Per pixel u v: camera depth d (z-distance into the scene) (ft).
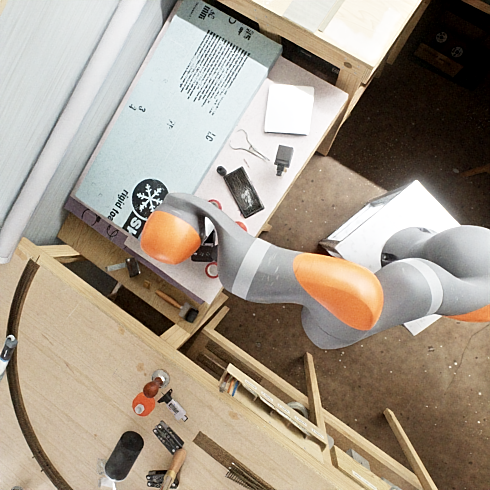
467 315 2.337
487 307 2.314
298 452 3.020
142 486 3.232
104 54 2.939
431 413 5.898
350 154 5.948
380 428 6.080
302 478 2.922
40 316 3.361
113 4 2.912
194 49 3.368
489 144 5.519
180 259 2.196
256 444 2.988
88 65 2.972
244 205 3.415
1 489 3.562
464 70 5.439
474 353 5.717
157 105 3.473
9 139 2.814
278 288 1.969
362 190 5.938
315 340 2.118
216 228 2.185
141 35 3.416
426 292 2.105
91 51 3.004
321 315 1.932
